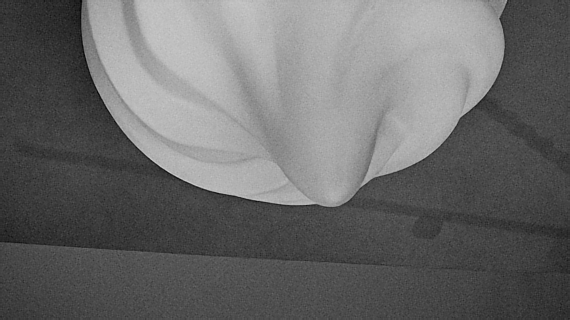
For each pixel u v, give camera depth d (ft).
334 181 0.500
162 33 0.558
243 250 0.720
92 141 0.677
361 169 0.509
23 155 0.677
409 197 0.715
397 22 0.551
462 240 0.733
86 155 0.681
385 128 0.579
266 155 0.556
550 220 0.733
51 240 0.704
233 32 0.545
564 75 0.688
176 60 0.558
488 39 0.585
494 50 0.594
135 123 0.608
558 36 0.676
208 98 0.558
